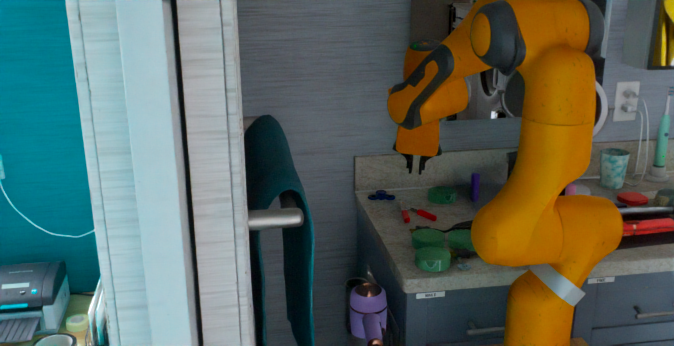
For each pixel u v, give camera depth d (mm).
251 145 1117
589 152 1115
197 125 663
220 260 711
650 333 1633
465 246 1587
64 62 1763
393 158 1960
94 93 639
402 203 1860
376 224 1753
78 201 1881
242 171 698
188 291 628
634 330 1623
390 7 1846
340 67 1876
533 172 1118
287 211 823
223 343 741
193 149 670
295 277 1121
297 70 1861
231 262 713
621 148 2062
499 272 1501
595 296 1576
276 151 990
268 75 1853
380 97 1920
